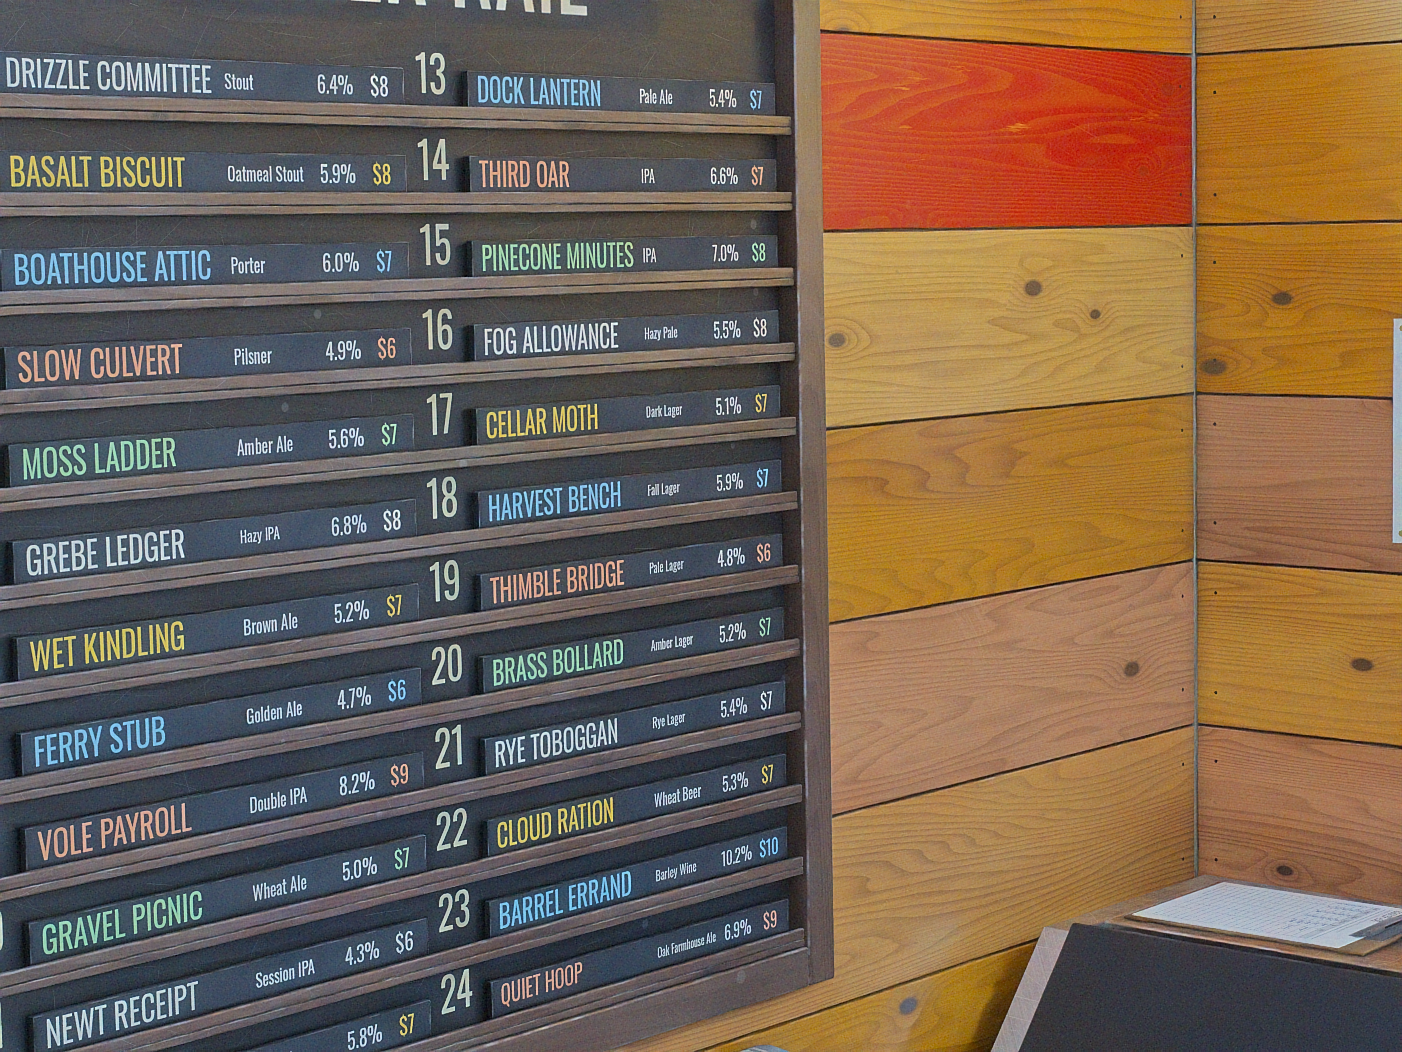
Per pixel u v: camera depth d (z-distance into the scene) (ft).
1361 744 12.052
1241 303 12.247
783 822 10.448
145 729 8.233
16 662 7.904
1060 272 11.641
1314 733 12.193
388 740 8.989
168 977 8.393
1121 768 12.162
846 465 10.681
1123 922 11.480
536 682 9.407
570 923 9.539
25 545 7.897
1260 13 12.070
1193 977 10.864
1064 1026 11.046
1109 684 12.062
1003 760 11.522
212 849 8.398
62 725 8.046
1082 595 11.879
